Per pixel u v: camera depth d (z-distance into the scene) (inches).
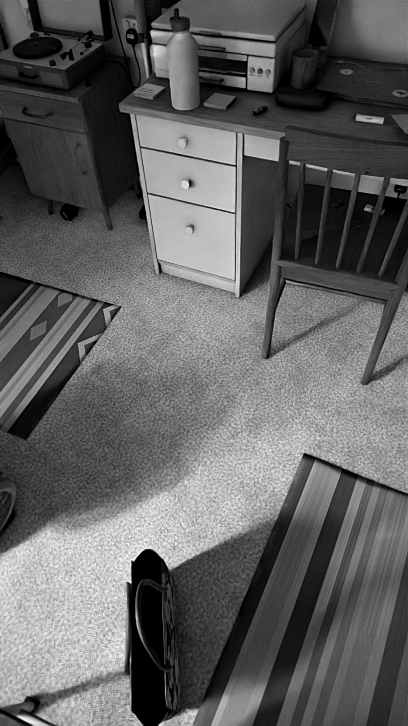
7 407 68.55
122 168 88.03
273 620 50.58
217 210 68.38
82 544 56.44
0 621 51.83
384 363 70.45
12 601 53.00
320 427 64.47
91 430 65.79
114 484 60.84
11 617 52.02
